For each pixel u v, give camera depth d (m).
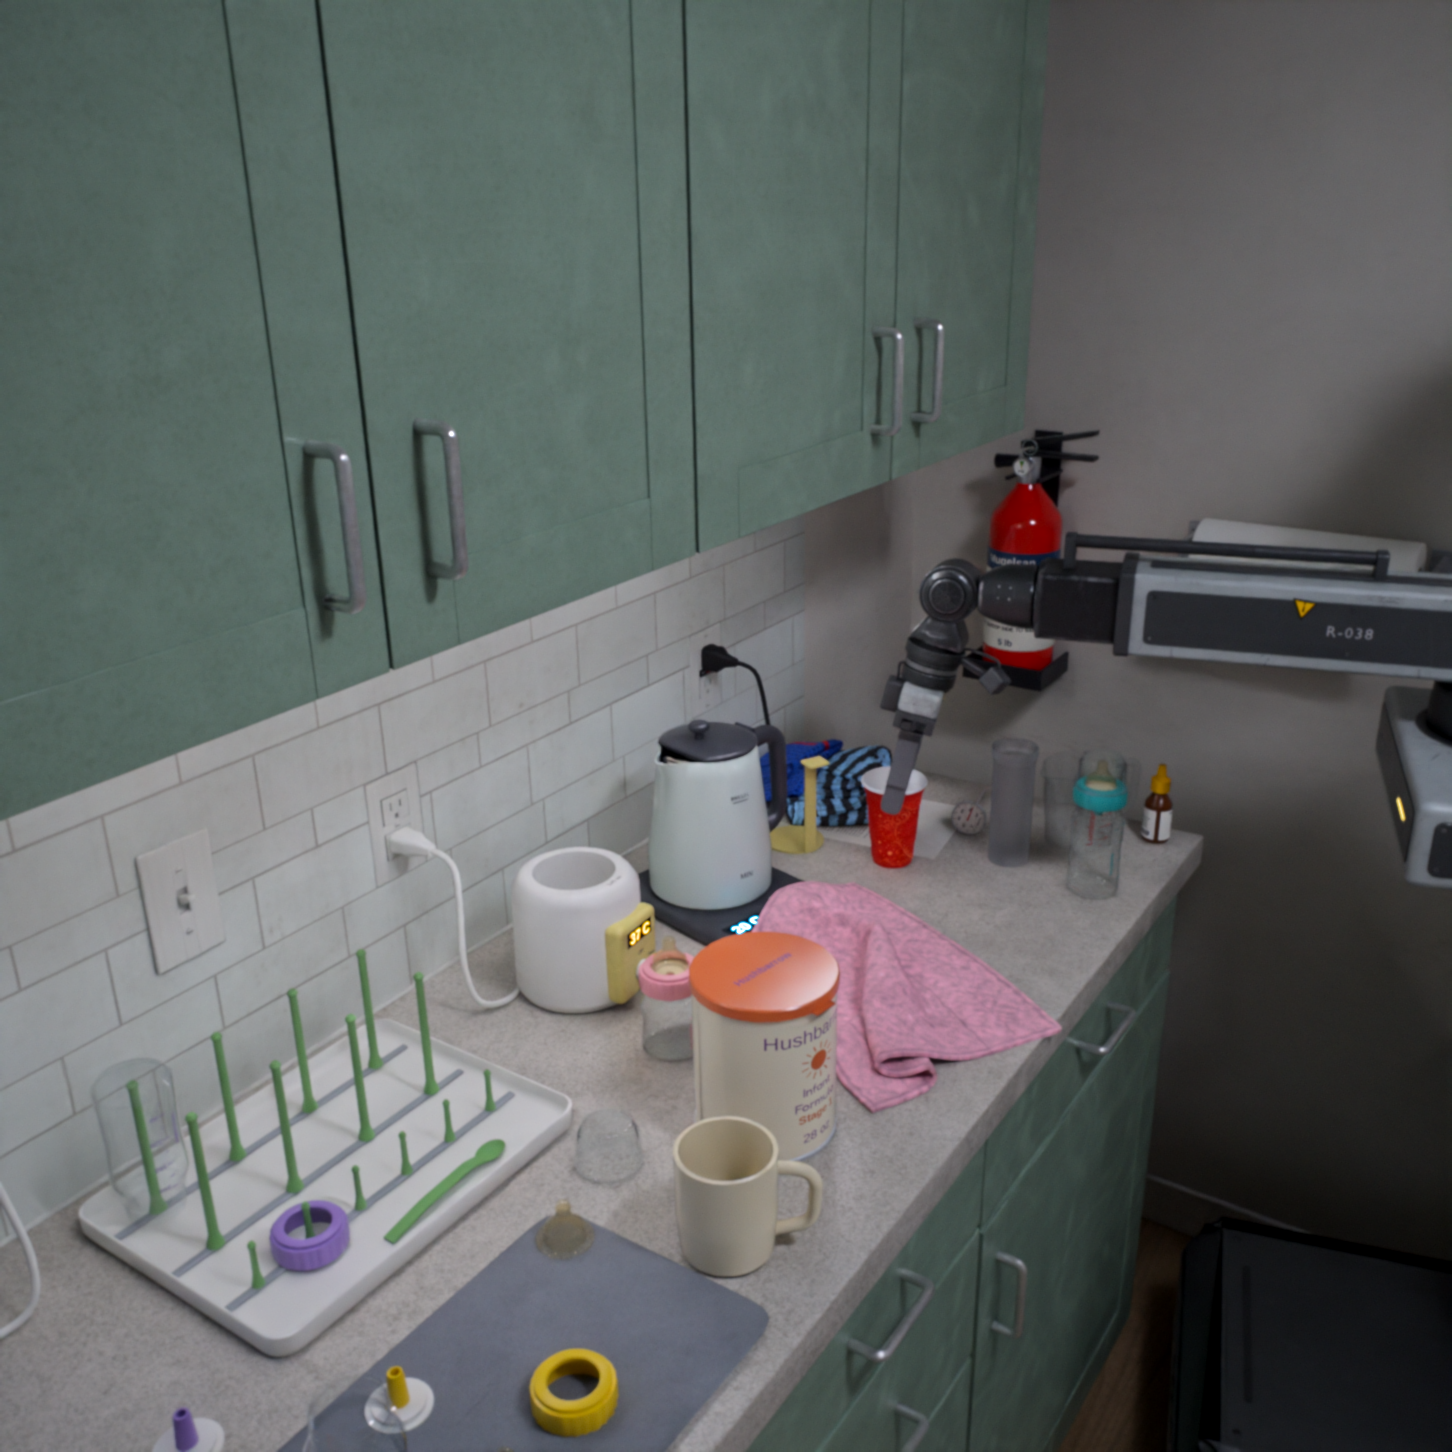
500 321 0.960
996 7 1.473
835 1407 1.181
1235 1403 1.748
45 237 0.689
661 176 1.069
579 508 1.069
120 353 0.734
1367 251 1.787
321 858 1.346
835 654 2.140
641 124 1.038
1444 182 1.716
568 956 1.403
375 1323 1.054
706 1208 1.063
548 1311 1.054
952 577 1.582
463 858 1.516
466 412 0.950
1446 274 1.746
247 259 0.786
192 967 1.244
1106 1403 2.081
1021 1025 1.398
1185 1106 2.338
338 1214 1.121
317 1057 1.339
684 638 1.785
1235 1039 2.247
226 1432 0.965
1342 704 1.984
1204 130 1.848
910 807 1.684
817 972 1.203
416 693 1.408
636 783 1.760
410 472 0.916
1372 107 1.734
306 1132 1.259
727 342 1.183
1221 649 1.500
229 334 0.786
